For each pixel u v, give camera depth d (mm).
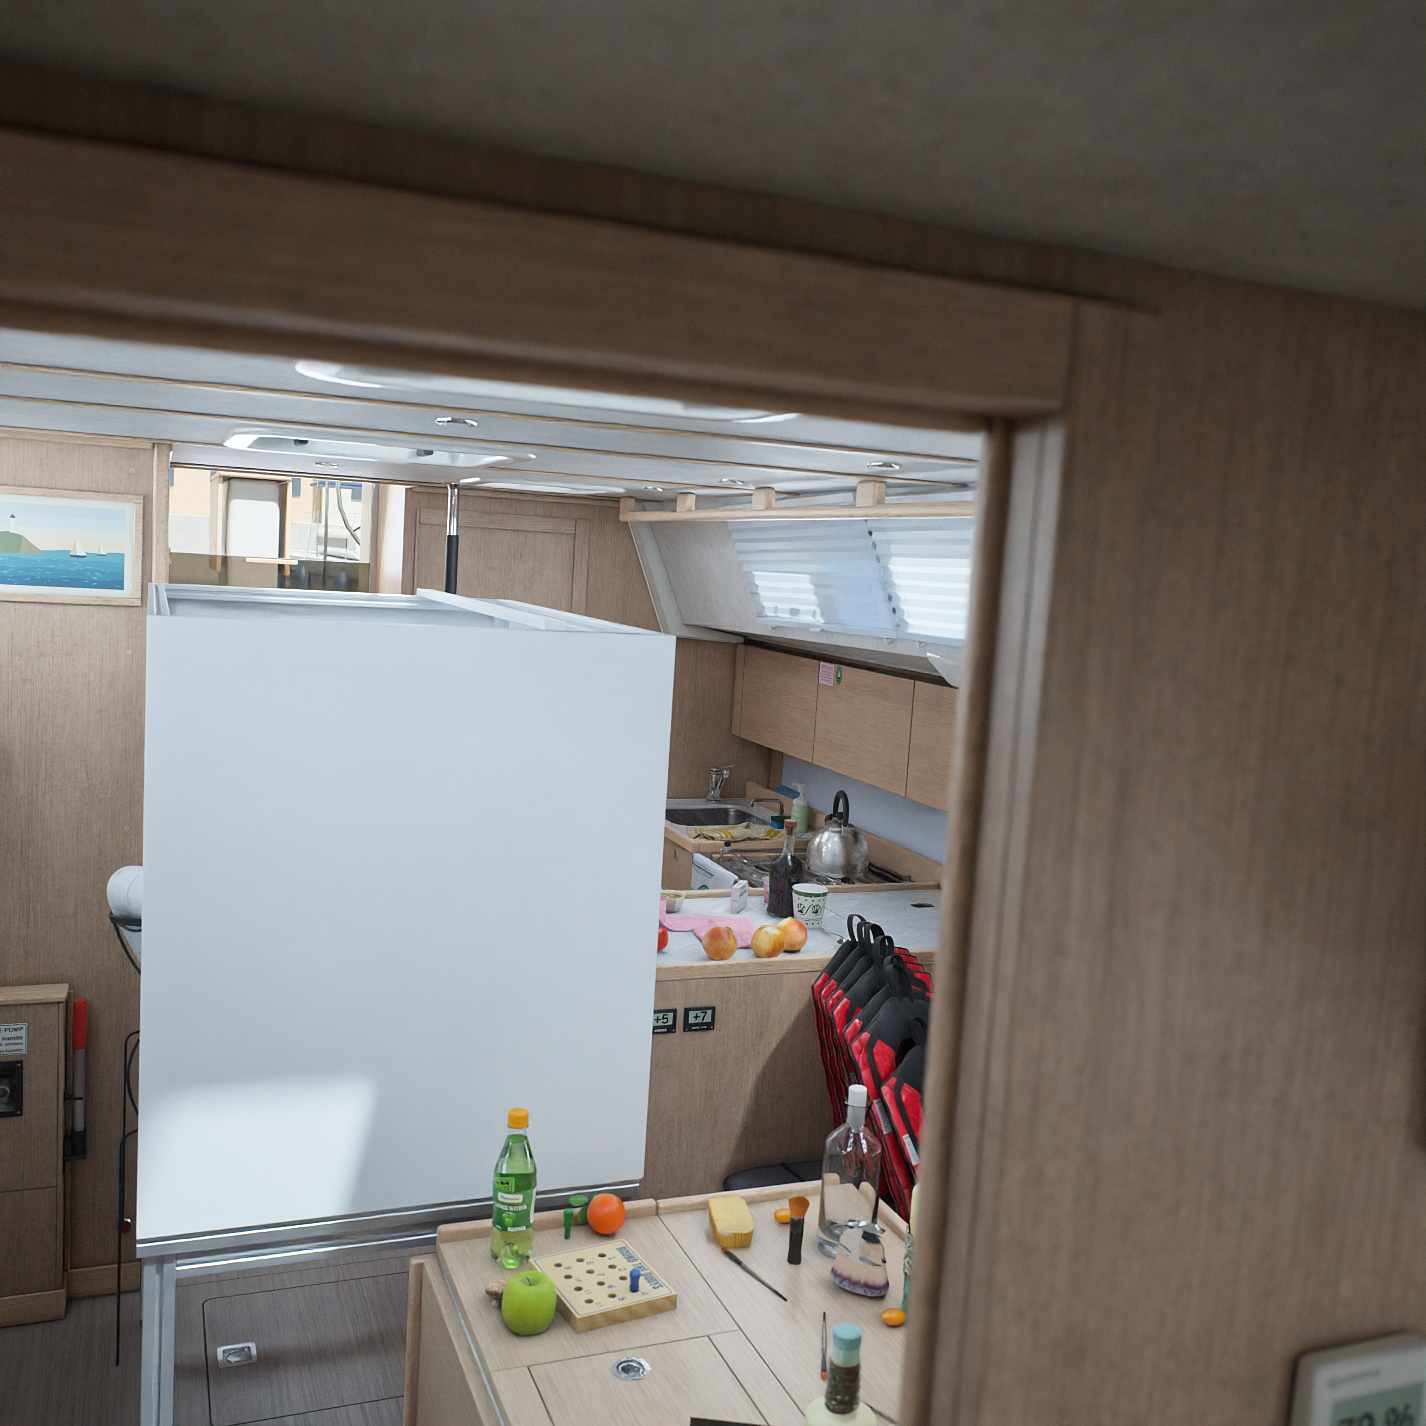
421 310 405
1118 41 308
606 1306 1932
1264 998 585
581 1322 1902
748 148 405
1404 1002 617
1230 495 544
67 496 2964
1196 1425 602
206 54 354
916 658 3617
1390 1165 627
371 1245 2168
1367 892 600
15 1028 2989
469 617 3214
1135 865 550
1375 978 608
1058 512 499
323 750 2027
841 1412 1422
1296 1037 595
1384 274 512
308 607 3075
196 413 2215
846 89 350
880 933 3036
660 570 4872
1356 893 598
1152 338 504
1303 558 562
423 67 353
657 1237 2185
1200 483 538
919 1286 564
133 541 3031
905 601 3195
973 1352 539
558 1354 1851
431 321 407
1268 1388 616
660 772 2233
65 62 367
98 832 3083
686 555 4607
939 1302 563
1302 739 575
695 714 5078
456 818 2116
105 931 3115
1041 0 289
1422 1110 631
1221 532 545
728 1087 3045
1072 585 504
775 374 451
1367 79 321
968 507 2436
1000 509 528
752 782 5166
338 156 404
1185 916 563
